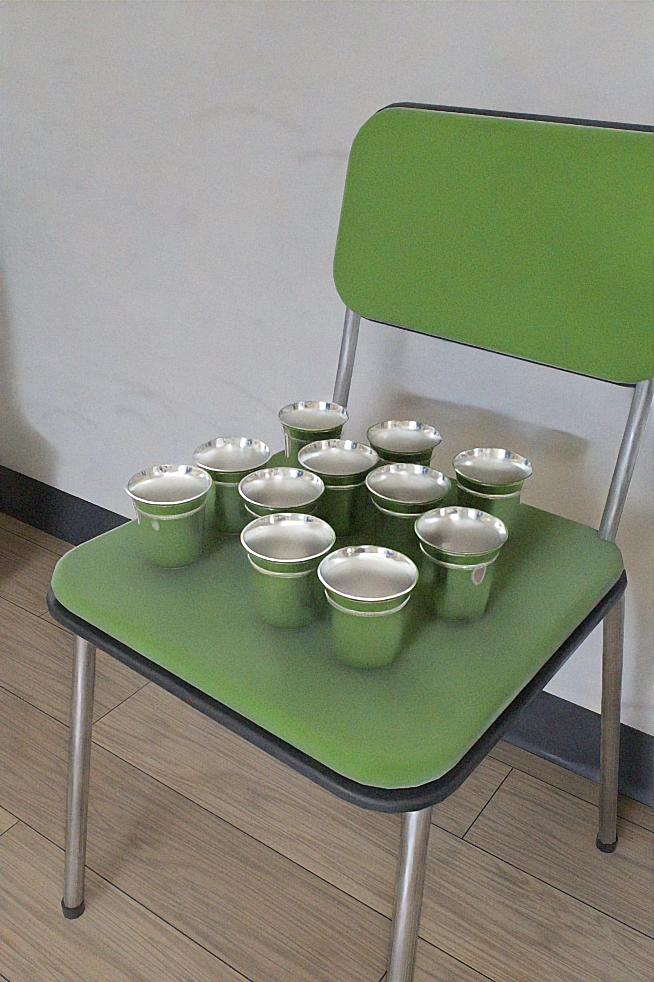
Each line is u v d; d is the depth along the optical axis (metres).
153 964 1.004
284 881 1.101
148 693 1.390
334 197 1.143
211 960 1.009
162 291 1.377
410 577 0.714
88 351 1.528
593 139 0.823
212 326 1.345
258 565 0.734
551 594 0.820
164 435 1.499
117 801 1.205
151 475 0.852
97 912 1.059
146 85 1.245
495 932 1.045
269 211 1.208
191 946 1.024
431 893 1.089
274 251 1.228
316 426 1.002
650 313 0.829
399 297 0.988
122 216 1.365
